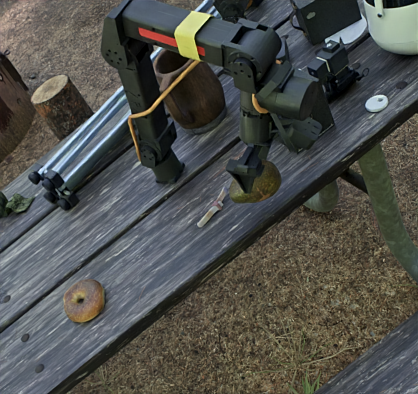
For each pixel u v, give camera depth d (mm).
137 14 994
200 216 1261
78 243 1409
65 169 1552
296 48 1433
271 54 921
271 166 1110
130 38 1046
